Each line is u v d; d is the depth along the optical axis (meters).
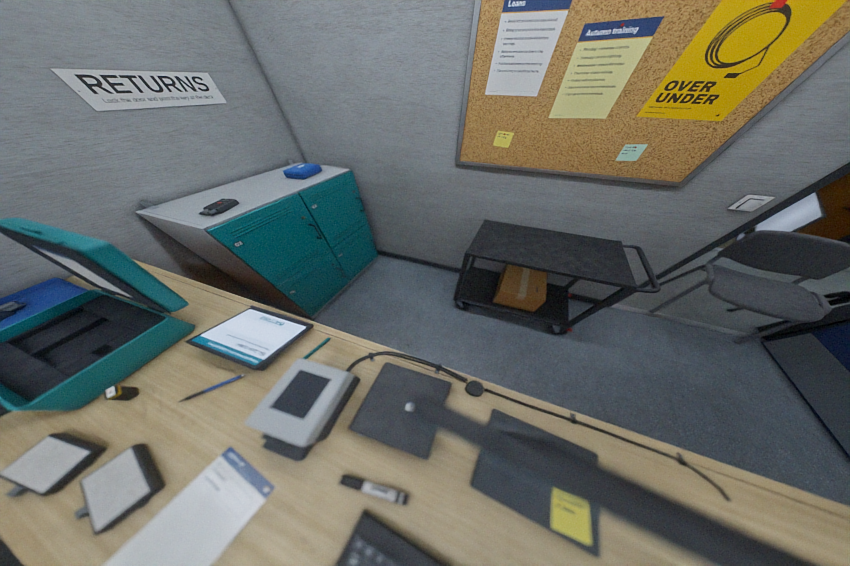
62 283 0.823
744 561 0.132
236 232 0.935
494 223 1.371
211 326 0.686
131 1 0.765
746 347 1.507
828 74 0.637
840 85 0.645
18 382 0.501
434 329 1.606
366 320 1.664
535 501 0.395
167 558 0.352
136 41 0.802
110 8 0.736
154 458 0.446
